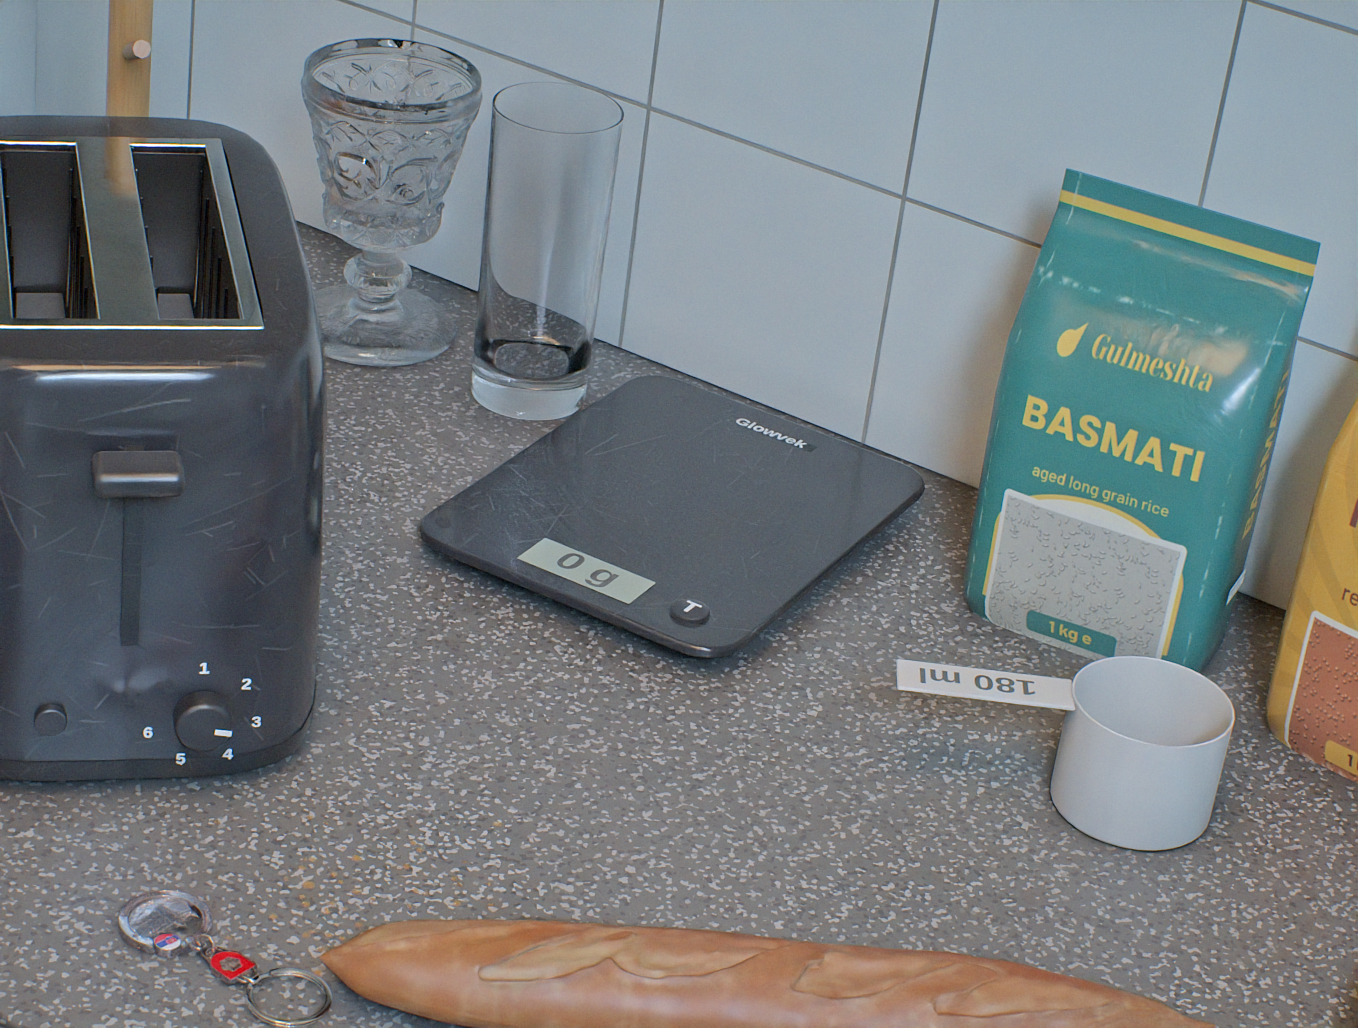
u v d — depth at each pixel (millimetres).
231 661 1232
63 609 1203
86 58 1781
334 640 1369
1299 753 1380
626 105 1587
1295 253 1359
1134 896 1271
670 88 1568
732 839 1273
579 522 1448
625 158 1600
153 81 1759
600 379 1616
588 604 1387
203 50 1729
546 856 1248
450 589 1417
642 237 1613
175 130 1363
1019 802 1321
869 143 1516
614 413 1547
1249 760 1371
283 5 1686
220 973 1154
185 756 1248
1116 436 1374
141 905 1184
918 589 1467
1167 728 1344
